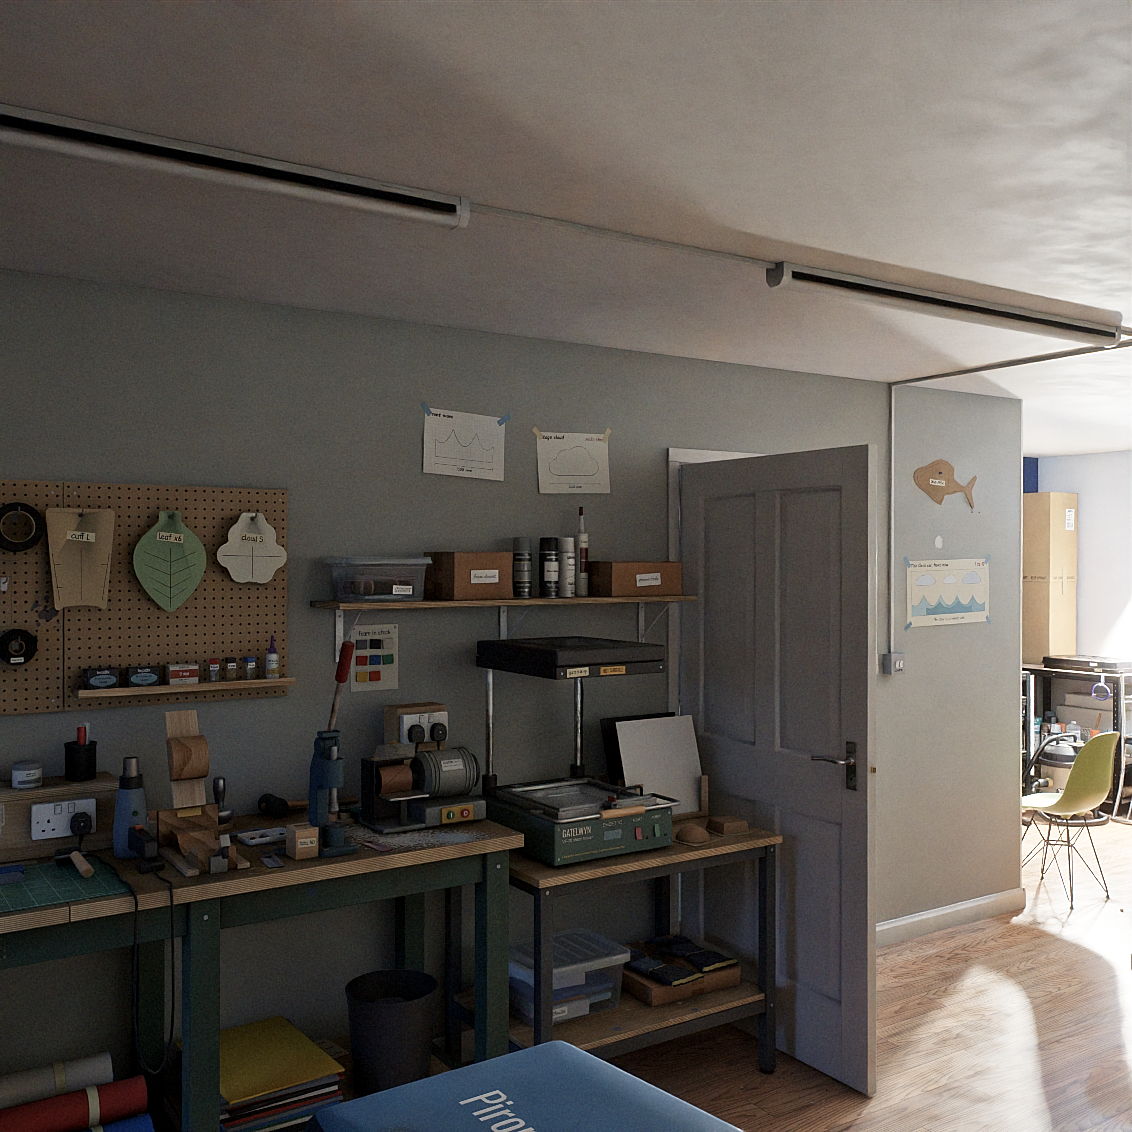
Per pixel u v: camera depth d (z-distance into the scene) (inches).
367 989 125.15
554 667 126.72
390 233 102.52
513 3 60.28
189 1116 102.06
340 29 63.27
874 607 135.44
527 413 149.98
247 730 129.60
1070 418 237.14
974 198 92.77
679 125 77.07
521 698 149.82
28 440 116.82
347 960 136.57
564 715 153.61
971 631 201.37
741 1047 149.23
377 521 138.25
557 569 145.39
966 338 151.26
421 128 77.64
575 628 154.50
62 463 118.61
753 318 138.50
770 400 174.16
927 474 194.39
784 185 89.40
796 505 144.86
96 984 120.92
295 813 129.42
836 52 66.11
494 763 147.62
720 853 136.01
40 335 117.38
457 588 134.67
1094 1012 161.35
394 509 139.48
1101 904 211.65
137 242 105.72
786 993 146.68
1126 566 306.71
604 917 157.56
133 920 99.72
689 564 162.67
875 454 135.32
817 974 142.26
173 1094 119.81
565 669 126.77
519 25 62.74
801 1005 144.43
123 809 109.94
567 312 135.10
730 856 137.99
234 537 125.93
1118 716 283.64
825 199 92.89
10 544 112.78
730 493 155.27
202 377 126.49
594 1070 63.87
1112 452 309.90
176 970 125.48
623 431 158.72
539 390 150.99
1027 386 193.25
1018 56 66.76
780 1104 133.77
